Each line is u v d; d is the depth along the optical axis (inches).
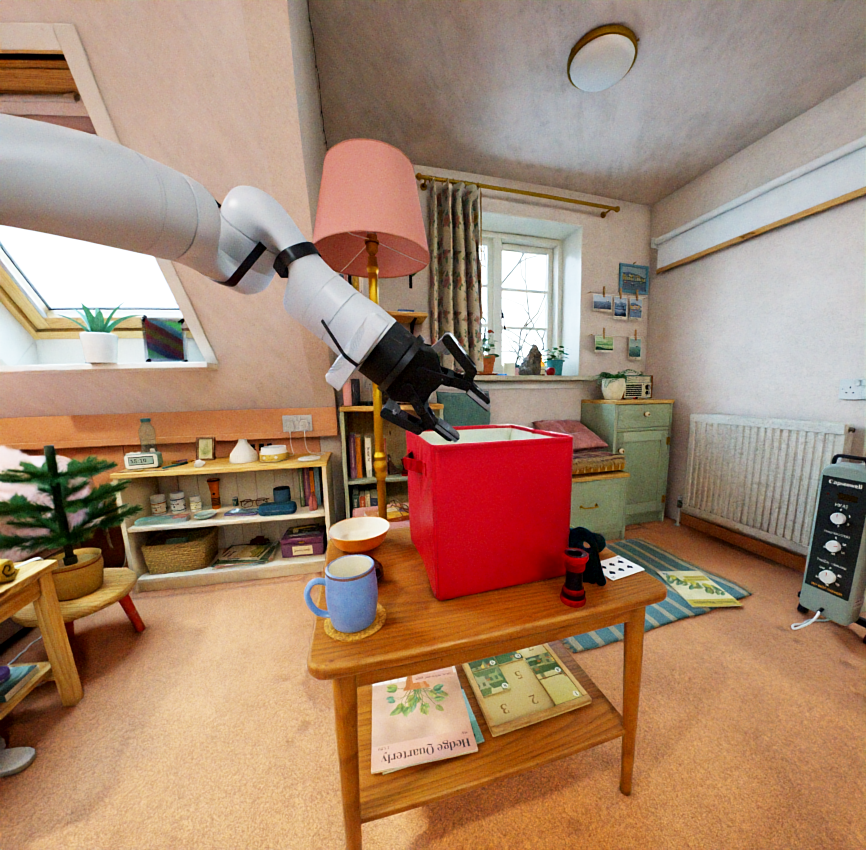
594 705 28.25
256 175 37.06
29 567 31.41
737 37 41.83
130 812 24.43
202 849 22.54
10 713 31.80
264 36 28.23
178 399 61.84
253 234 12.20
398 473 69.92
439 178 69.88
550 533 24.55
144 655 42.08
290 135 34.76
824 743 28.84
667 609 50.51
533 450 23.20
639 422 80.34
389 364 14.35
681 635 45.32
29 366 46.17
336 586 18.84
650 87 51.45
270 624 49.22
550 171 74.47
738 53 44.22
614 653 42.73
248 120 32.97
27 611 36.69
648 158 69.15
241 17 26.88
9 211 6.56
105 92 28.51
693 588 55.22
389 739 25.24
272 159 36.16
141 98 29.58
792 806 24.14
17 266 46.22
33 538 34.97
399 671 19.79
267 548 65.85
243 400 65.39
